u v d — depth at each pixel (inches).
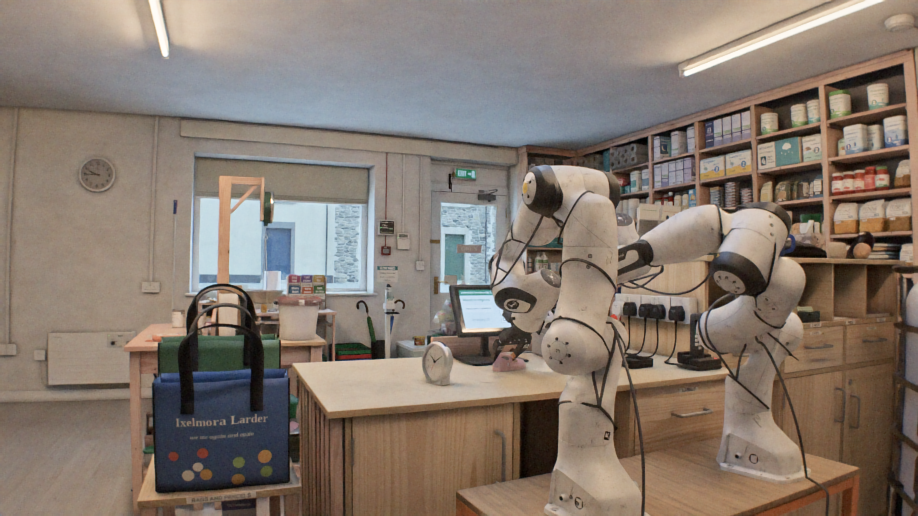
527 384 58.55
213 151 197.96
